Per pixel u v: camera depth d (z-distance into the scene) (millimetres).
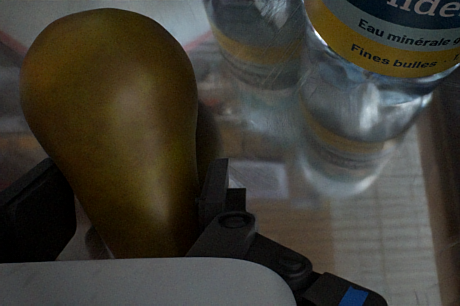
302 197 182
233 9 217
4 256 114
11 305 69
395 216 184
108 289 75
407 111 205
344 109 202
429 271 176
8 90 186
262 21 216
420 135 201
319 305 98
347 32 151
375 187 188
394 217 184
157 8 212
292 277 104
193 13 213
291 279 103
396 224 182
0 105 183
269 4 221
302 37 215
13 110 183
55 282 76
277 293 80
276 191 182
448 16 129
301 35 216
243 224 118
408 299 171
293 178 185
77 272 80
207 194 127
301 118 197
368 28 143
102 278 79
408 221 184
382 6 131
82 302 71
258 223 176
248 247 113
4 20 200
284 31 215
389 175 191
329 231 178
